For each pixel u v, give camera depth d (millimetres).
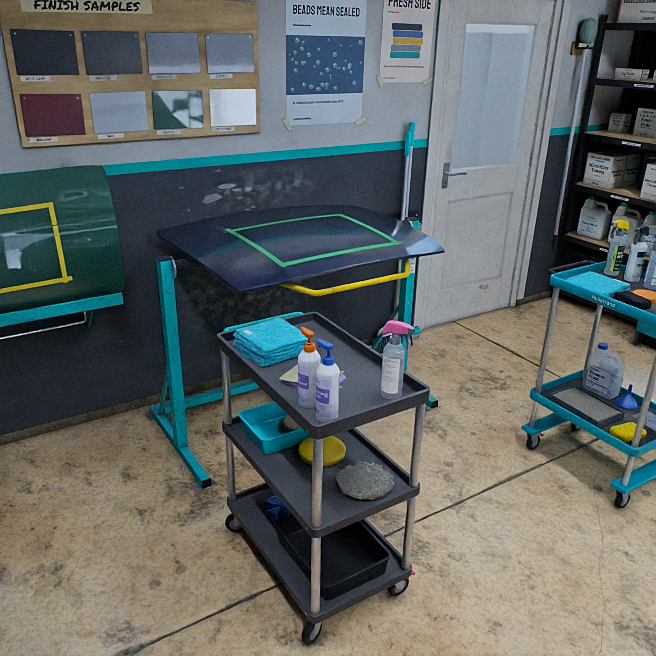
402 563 2155
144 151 2846
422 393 1849
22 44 2442
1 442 2989
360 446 2238
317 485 1771
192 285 3215
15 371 2903
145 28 2652
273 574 2319
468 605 2212
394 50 3332
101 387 3157
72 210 2660
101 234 2737
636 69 3990
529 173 4238
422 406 1885
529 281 4643
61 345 2972
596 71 4129
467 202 4053
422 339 4120
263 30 2930
